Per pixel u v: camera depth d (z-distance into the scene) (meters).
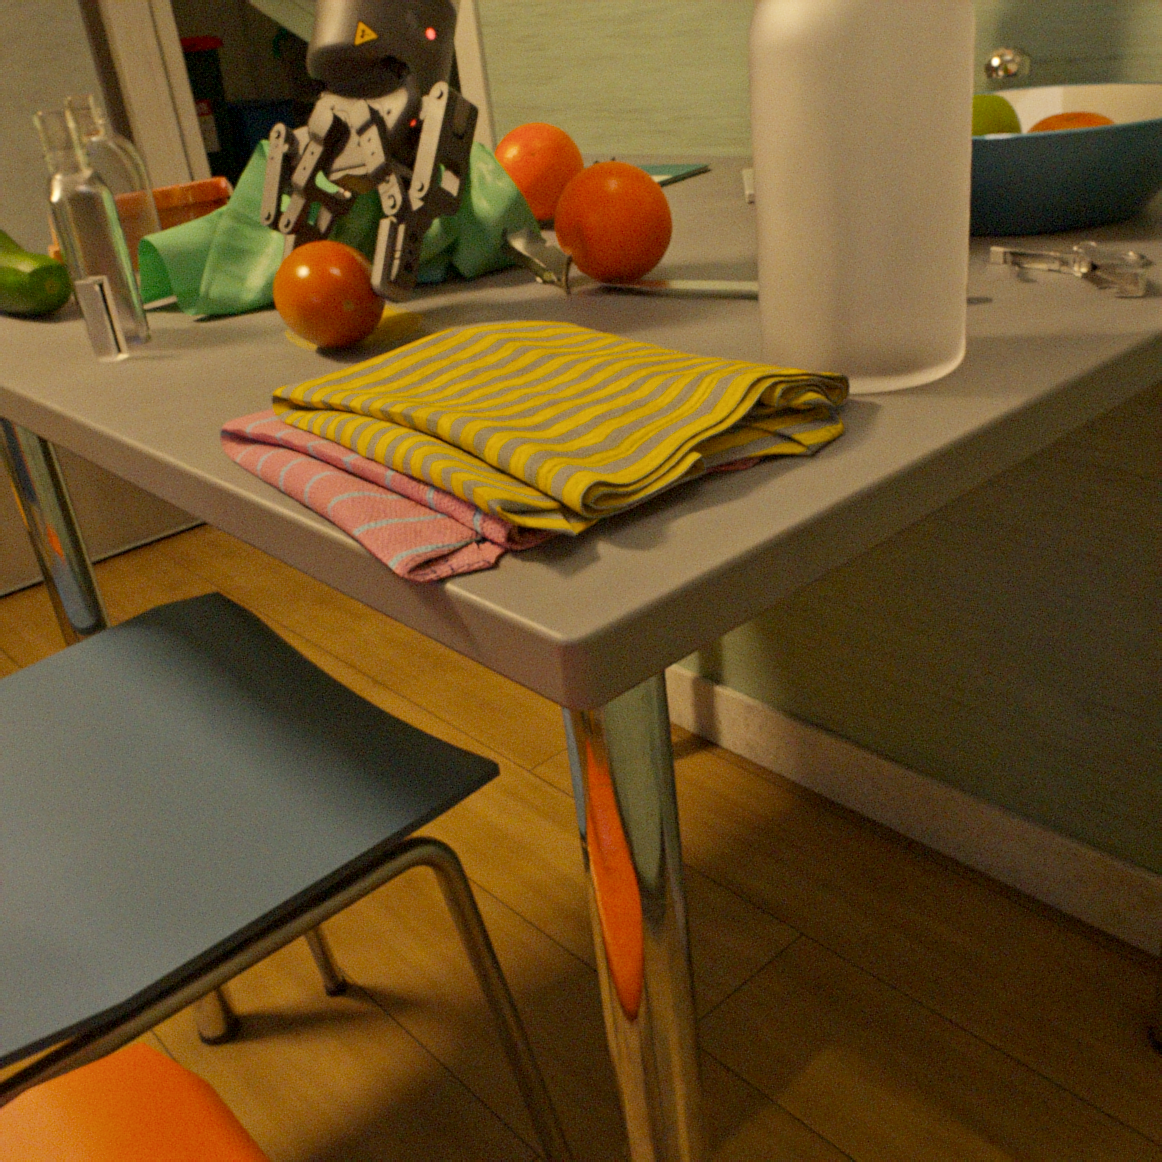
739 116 1.174
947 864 1.309
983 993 1.143
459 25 1.422
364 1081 1.130
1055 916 1.222
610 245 0.671
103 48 2.196
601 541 0.378
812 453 0.422
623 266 0.681
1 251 0.812
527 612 0.340
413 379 0.487
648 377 0.461
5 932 0.689
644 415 0.429
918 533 1.200
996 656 1.184
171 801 0.786
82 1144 0.526
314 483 0.420
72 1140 0.527
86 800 0.803
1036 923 1.216
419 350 0.510
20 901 0.717
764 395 0.430
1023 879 1.250
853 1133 1.022
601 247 0.672
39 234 2.113
